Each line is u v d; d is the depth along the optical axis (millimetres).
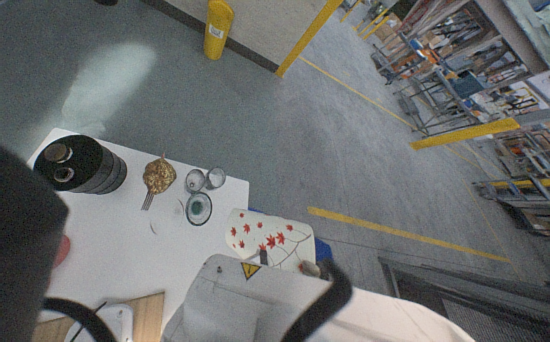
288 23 1678
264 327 83
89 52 1286
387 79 4381
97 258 376
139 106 1280
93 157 317
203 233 488
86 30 1351
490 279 1919
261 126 1757
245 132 1629
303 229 186
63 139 309
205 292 113
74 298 339
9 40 1088
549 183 3606
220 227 515
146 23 1660
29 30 1166
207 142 1404
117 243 400
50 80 1095
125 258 395
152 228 441
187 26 1910
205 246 476
